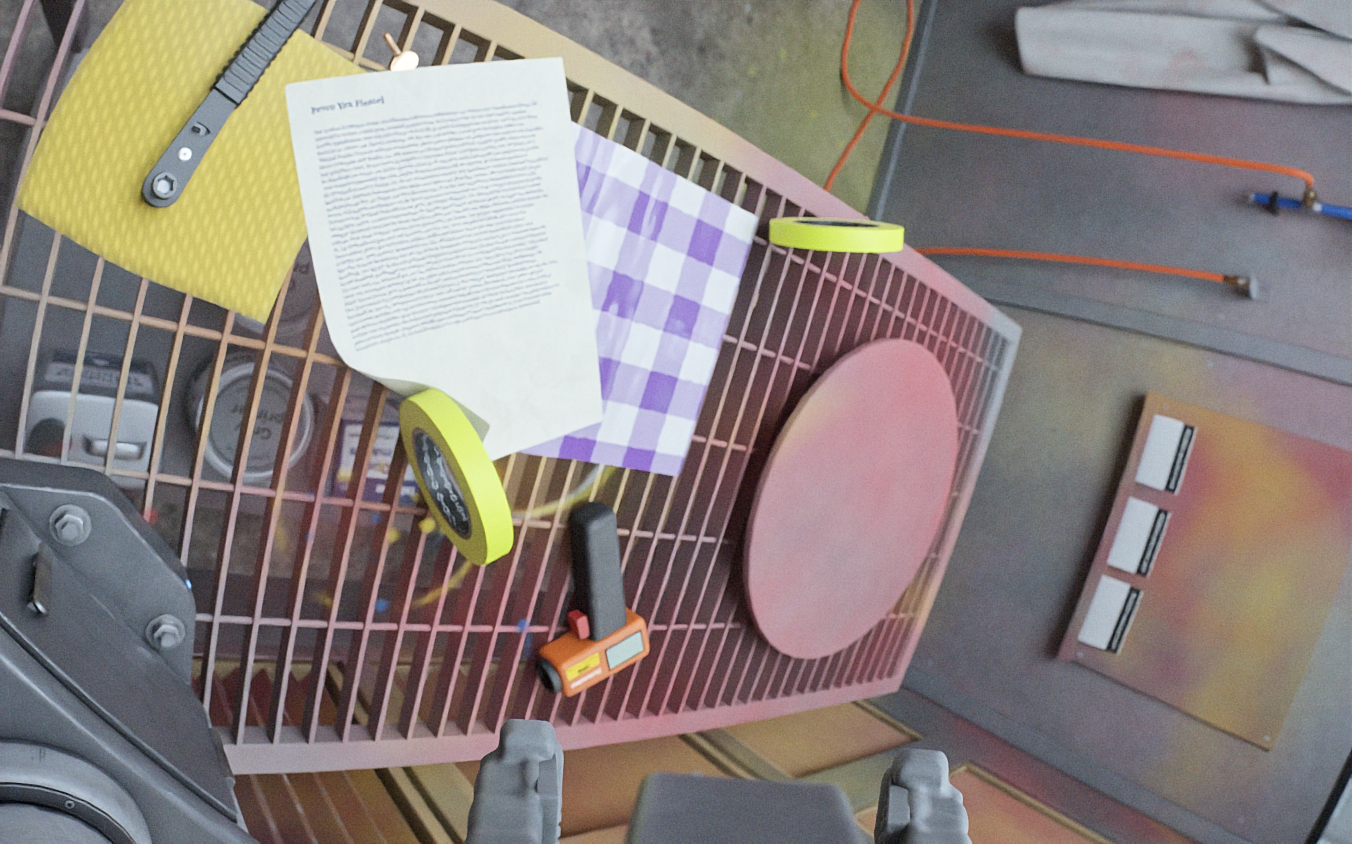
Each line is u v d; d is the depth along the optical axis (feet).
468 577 2.079
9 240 1.142
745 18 5.571
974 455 3.729
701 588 2.637
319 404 3.575
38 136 1.129
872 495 2.927
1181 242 4.888
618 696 2.566
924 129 6.747
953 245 6.387
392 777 3.010
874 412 2.783
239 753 1.713
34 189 1.147
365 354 1.679
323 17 1.406
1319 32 3.856
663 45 5.191
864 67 6.559
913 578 3.617
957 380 3.394
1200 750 4.241
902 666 3.852
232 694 3.245
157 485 3.224
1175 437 4.722
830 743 4.740
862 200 7.001
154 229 1.321
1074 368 5.441
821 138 6.442
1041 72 5.753
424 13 1.565
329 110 1.476
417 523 1.928
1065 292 5.568
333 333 1.616
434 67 1.586
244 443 1.558
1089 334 5.380
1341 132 3.978
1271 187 4.380
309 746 1.840
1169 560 4.649
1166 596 4.620
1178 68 4.867
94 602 1.160
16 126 2.910
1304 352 4.095
